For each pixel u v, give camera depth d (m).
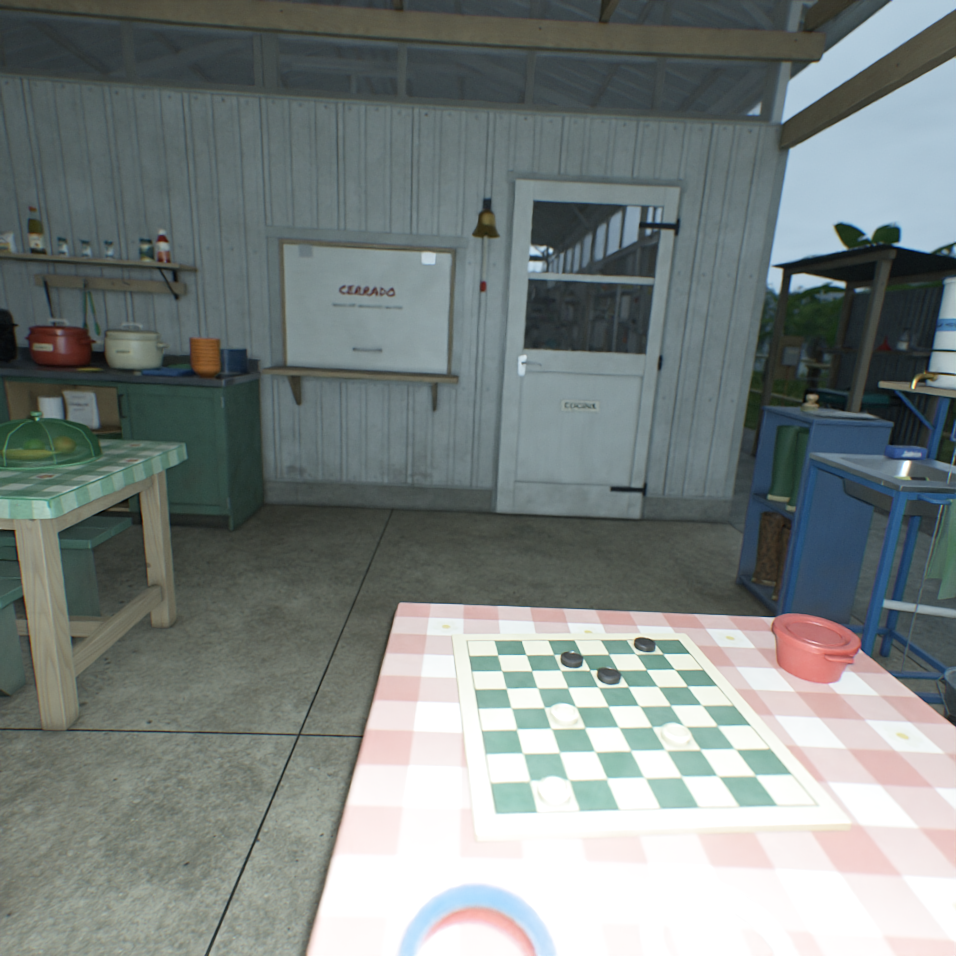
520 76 6.088
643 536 3.886
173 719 1.932
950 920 0.562
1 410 3.405
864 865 0.613
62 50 5.642
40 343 3.496
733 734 0.779
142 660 2.248
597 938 0.524
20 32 5.268
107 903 1.339
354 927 0.523
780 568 2.839
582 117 3.626
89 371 3.412
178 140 3.634
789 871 0.600
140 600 2.297
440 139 3.641
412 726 0.780
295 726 1.922
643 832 0.628
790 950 0.509
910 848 0.637
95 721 1.911
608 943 0.520
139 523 3.661
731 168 3.698
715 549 3.714
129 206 3.719
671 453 4.129
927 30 2.532
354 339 3.919
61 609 1.812
